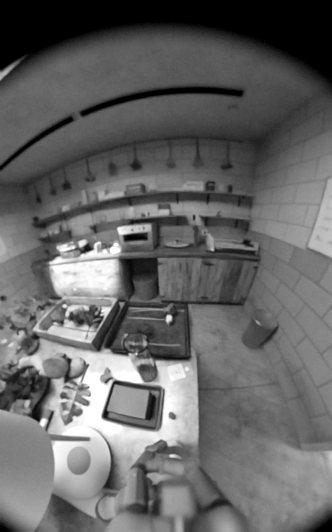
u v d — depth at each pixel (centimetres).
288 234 92.6
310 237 67.4
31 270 197.0
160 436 25.6
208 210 167.4
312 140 35.7
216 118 69.7
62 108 39.9
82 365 41.4
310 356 67.4
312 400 54.4
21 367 36.4
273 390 90.6
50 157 100.6
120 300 225.0
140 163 129.4
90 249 211.6
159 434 26.0
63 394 32.7
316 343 64.0
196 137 101.5
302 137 41.4
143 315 66.2
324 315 60.0
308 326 73.8
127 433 26.1
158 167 136.7
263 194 117.2
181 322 60.9
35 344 47.5
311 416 50.0
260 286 149.9
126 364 44.8
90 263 177.8
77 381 38.1
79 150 109.0
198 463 8.7
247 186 134.8
